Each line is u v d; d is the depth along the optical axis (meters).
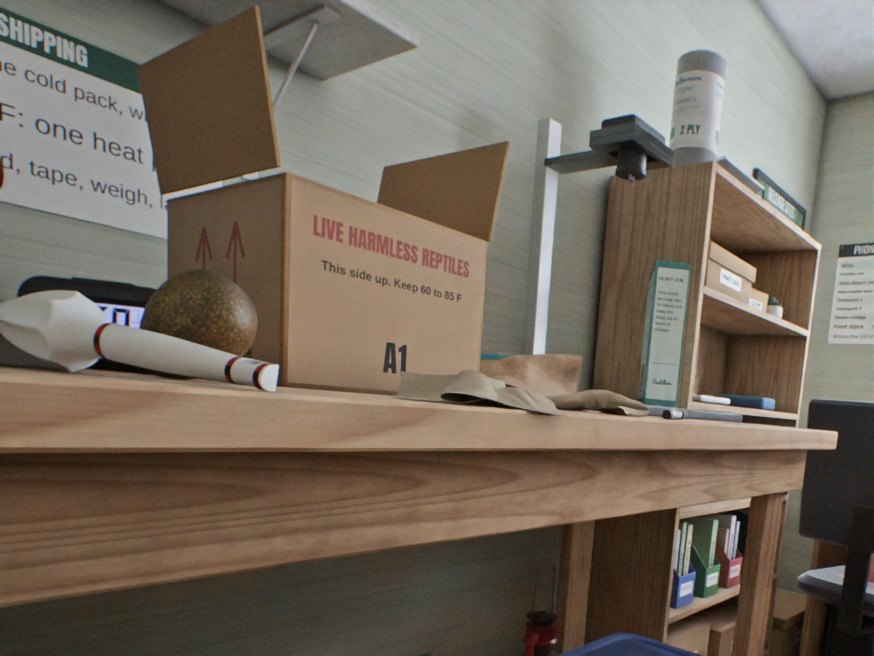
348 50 0.995
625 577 1.782
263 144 0.621
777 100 2.489
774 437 1.077
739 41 2.195
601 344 1.778
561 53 1.544
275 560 0.474
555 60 1.532
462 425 0.532
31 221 0.839
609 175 1.755
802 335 2.230
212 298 0.501
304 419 0.423
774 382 2.316
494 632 1.666
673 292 1.289
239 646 1.142
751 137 2.367
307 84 1.089
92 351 0.428
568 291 1.694
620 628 1.803
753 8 2.237
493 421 0.559
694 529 2.011
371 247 0.704
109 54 0.874
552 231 1.462
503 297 1.515
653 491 0.889
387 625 1.392
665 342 1.303
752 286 2.340
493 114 1.410
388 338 0.738
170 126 0.711
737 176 1.830
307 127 1.099
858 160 2.822
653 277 1.321
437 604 1.496
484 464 0.627
